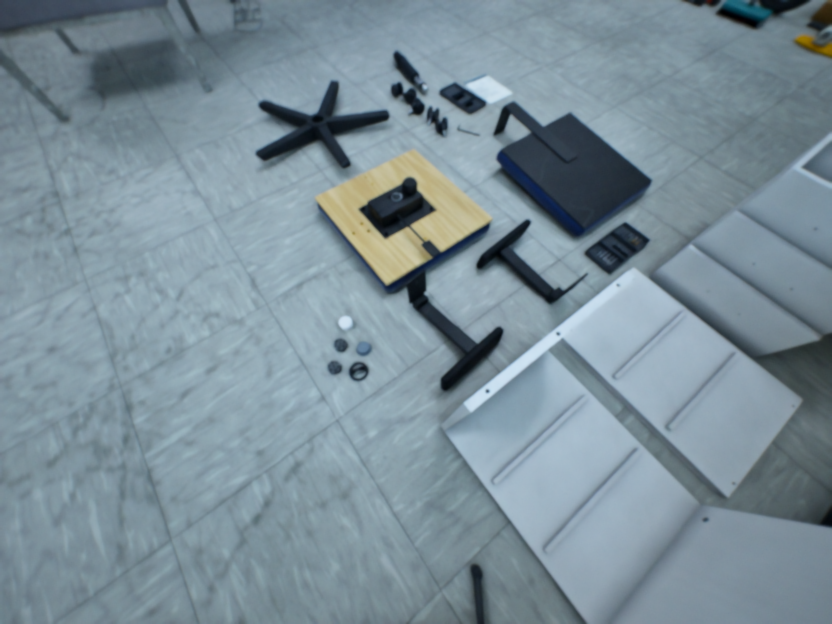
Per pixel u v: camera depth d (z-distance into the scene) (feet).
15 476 2.332
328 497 2.277
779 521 1.731
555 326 2.895
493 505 2.257
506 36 5.324
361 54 5.049
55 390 2.619
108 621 1.971
